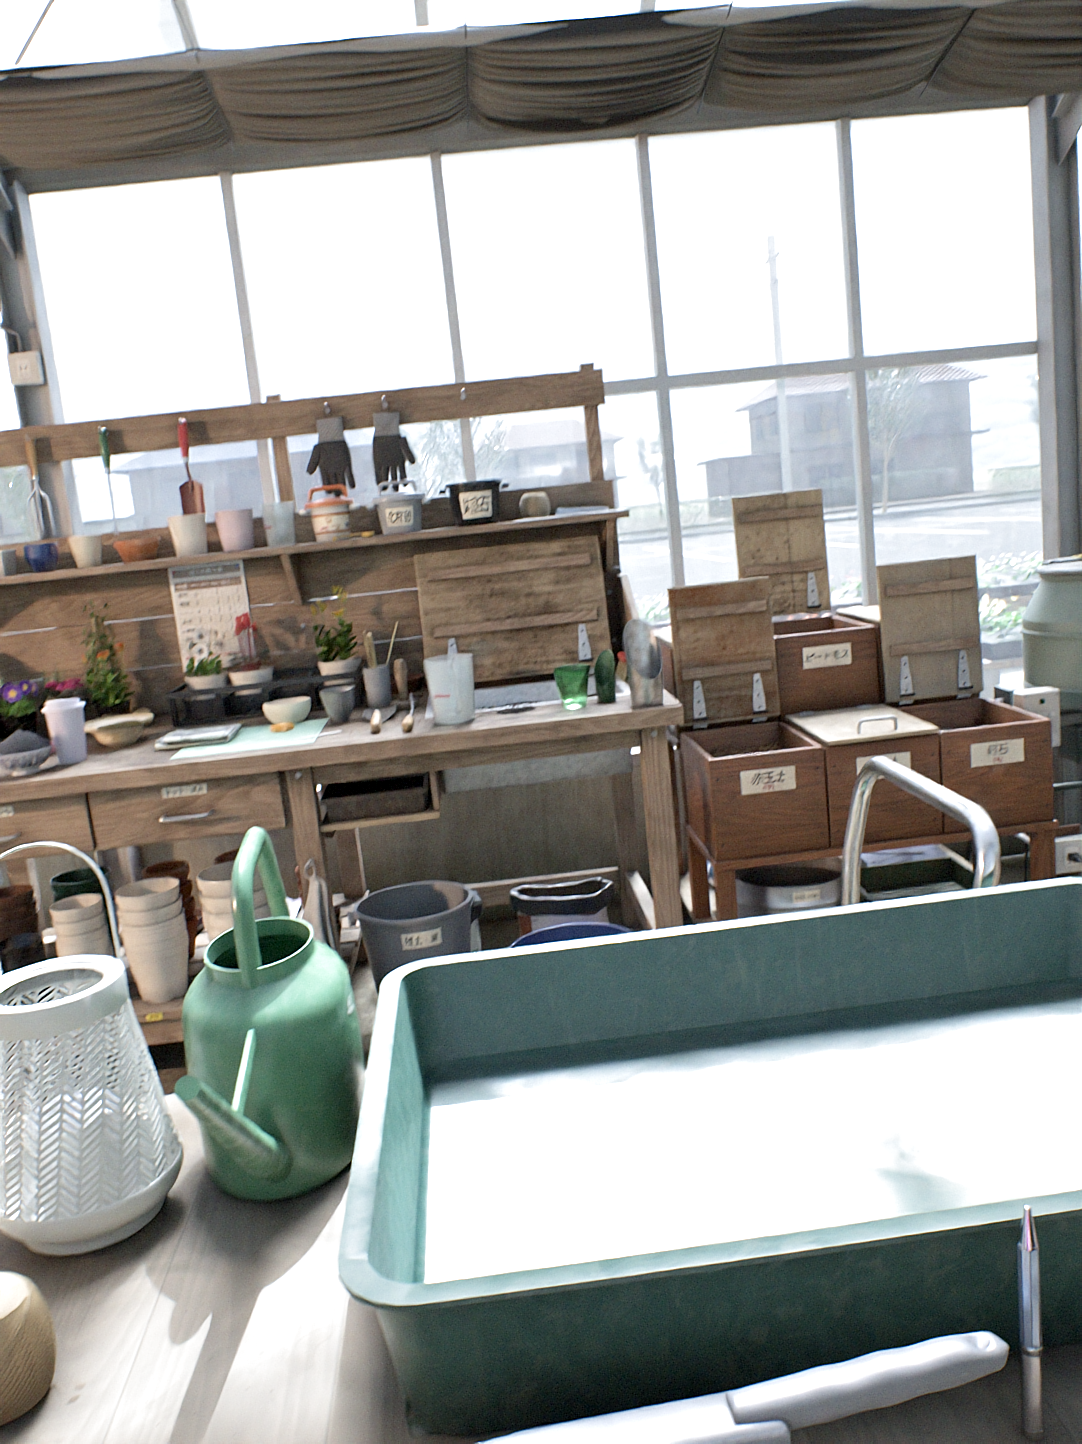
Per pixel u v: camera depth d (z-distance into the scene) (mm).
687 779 3047
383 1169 761
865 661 3120
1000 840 3790
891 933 1106
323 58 2676
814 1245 624
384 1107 825
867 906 1113
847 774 2763
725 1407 580
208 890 2756
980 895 1110
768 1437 565
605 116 2969
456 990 1085
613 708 2681
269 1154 838
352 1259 655
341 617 3252
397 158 3335
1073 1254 655
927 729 2746
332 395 3252
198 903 3637
